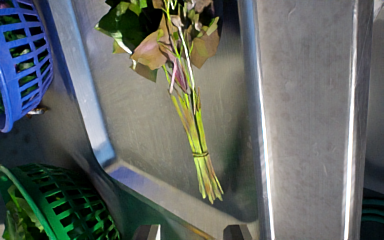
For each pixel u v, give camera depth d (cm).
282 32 19.8
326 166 21.0
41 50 42.6
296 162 22.6
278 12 19.5
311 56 19.1
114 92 37.2
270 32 20.4
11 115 41.7
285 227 25.7
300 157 22.2
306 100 20.3
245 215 28.6
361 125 19.7
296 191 23.6
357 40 17.2
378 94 73.9
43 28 43.3
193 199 33.3
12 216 58.3
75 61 38.7
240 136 25.5
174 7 20.0
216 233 29.8
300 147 21.9
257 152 22.0
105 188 50.4
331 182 21.2
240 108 24.4
